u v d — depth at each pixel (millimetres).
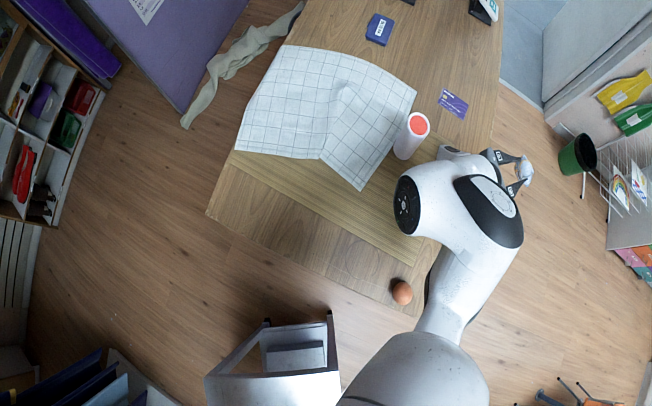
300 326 1262
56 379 745
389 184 635
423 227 325
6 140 894
